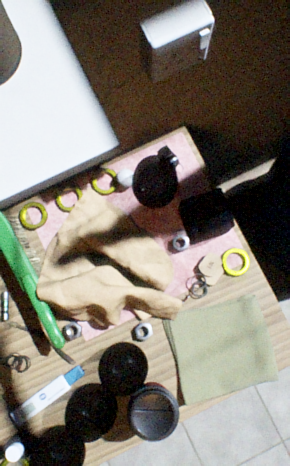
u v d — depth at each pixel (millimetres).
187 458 1521
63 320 817
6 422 787
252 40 701
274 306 818
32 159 315
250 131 1192
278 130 1326
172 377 798
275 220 1332
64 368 802
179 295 823
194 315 810
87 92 323
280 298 1611
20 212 843
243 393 1556
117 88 644
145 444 1530
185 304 820
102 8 471
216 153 1241
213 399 791
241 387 783
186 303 821
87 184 860
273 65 837
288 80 954
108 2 466
